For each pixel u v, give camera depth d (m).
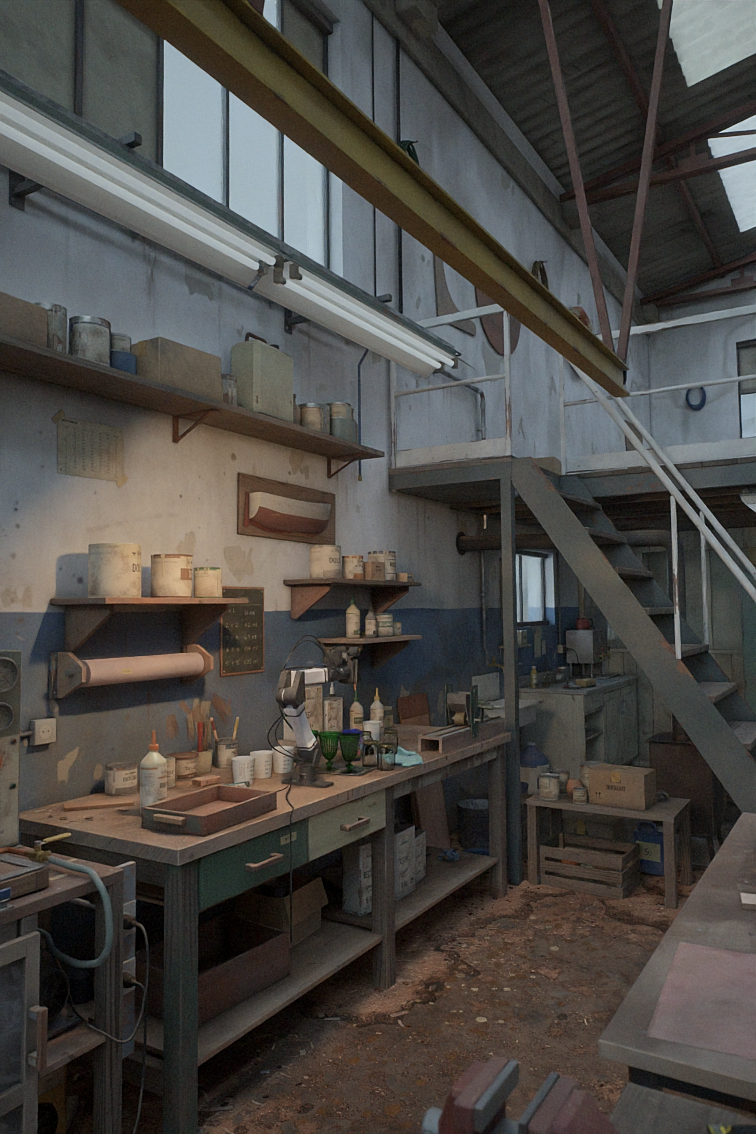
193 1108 2.280
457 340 5.828
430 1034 2.867
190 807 2.657
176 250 2.900
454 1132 0.875
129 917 2.129
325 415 3.978
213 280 3.652
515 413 6.735
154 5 1.388
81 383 2.900
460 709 3.981
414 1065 2.673
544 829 5.498
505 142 6.656
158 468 3.324
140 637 3.206
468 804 5.278
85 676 2.795
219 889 2.391
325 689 4.263
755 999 1.455
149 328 3.313
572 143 4.083
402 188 2.139
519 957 3.491
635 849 4.381
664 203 8.746
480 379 4.628
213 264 3.045
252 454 3.835
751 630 6.747
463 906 4.070
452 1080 2.586
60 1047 1.953
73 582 2.948
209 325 3.619
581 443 8.255
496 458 4.546
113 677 2.909
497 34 6.063
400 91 5.244
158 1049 2.386
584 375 4.290
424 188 2.248
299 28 4.493
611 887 4.198
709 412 10.530
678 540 4.946
